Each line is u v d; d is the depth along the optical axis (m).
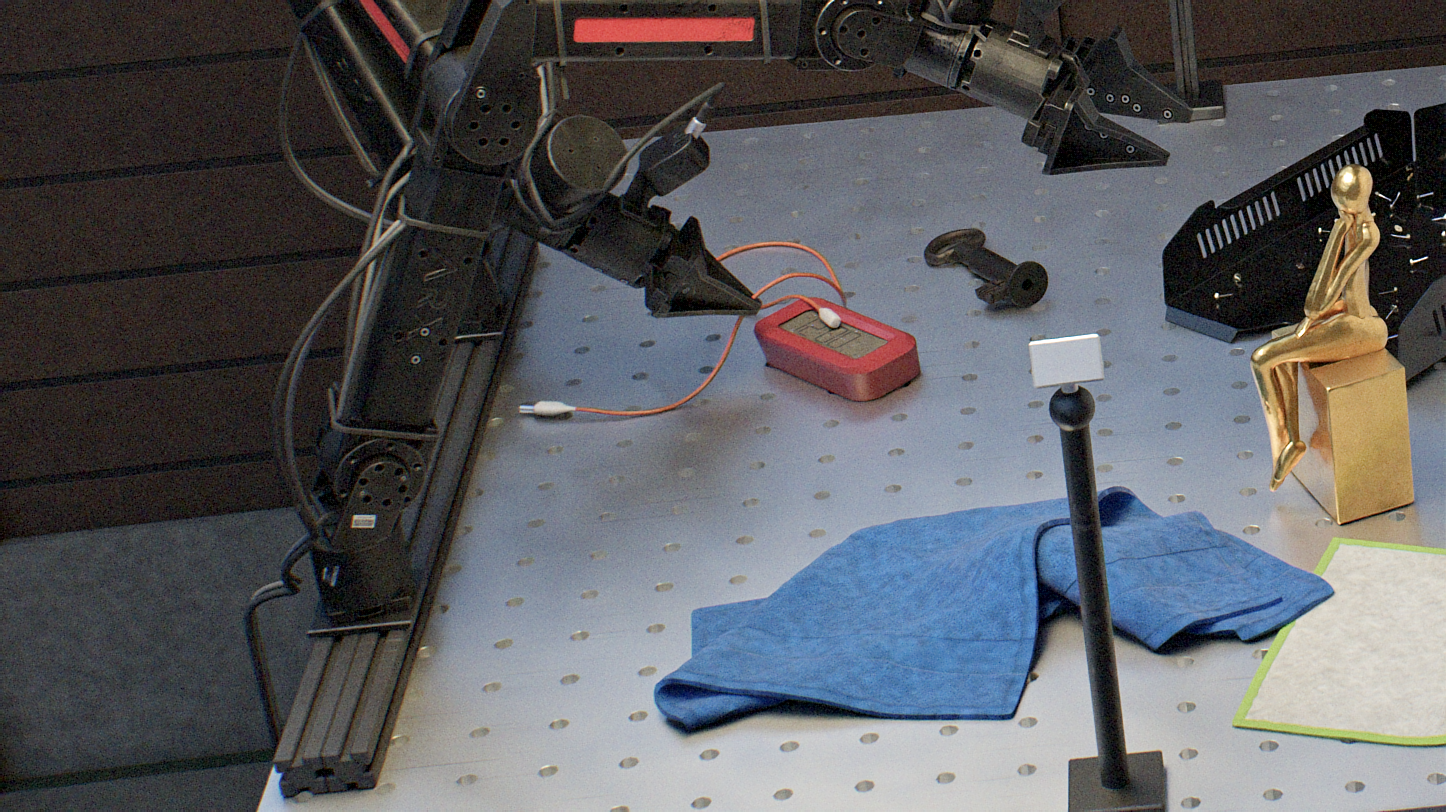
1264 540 2.522
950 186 3.073
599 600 2.515
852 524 2.581
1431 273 2.855
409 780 2.336
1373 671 2.362
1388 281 2.846
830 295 2.906
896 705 2.361
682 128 2.713
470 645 2.475
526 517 2.624
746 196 3.084
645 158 2.704
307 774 2.323
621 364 2.825
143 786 3.891
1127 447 2.652
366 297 2.392
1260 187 2.882
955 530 2.524
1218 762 2.286
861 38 2.438
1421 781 2.253
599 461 2.690
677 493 2.639
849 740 2.338
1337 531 2.525
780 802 2.283
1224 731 2.316
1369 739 2.293
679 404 2.755
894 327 2.848
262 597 2.468
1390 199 2.984
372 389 2.391
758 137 3.191
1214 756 2.292
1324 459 2.524
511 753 2.354
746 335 2.854
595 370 2.820
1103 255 2.935
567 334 2.878
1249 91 3.206
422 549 2.536
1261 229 2.906
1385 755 2.280
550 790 2.314
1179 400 2.710
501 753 2.355
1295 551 2.506
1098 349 2.115
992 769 2.297
